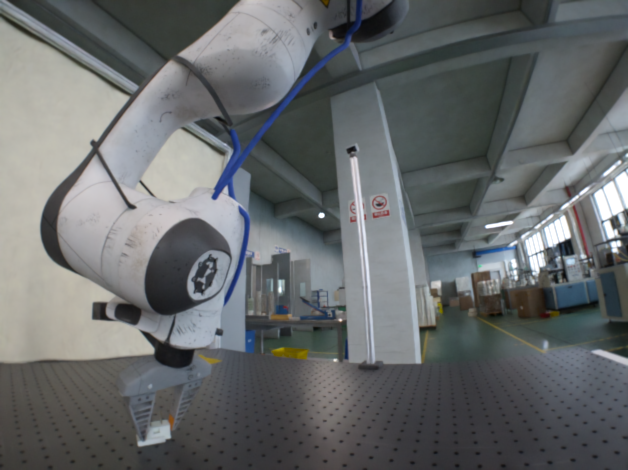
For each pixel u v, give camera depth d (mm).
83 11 1794
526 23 2169
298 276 8860
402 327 2086
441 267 16980
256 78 213
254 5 196
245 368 660
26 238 450
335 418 343
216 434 281
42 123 505
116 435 227
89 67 634
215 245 194
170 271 156
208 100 225
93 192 165
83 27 1836
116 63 2429
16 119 429
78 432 206
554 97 3638
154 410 326
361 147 2779
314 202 7475
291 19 210
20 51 415
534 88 3530
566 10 1926
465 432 246
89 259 148
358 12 220
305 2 219
